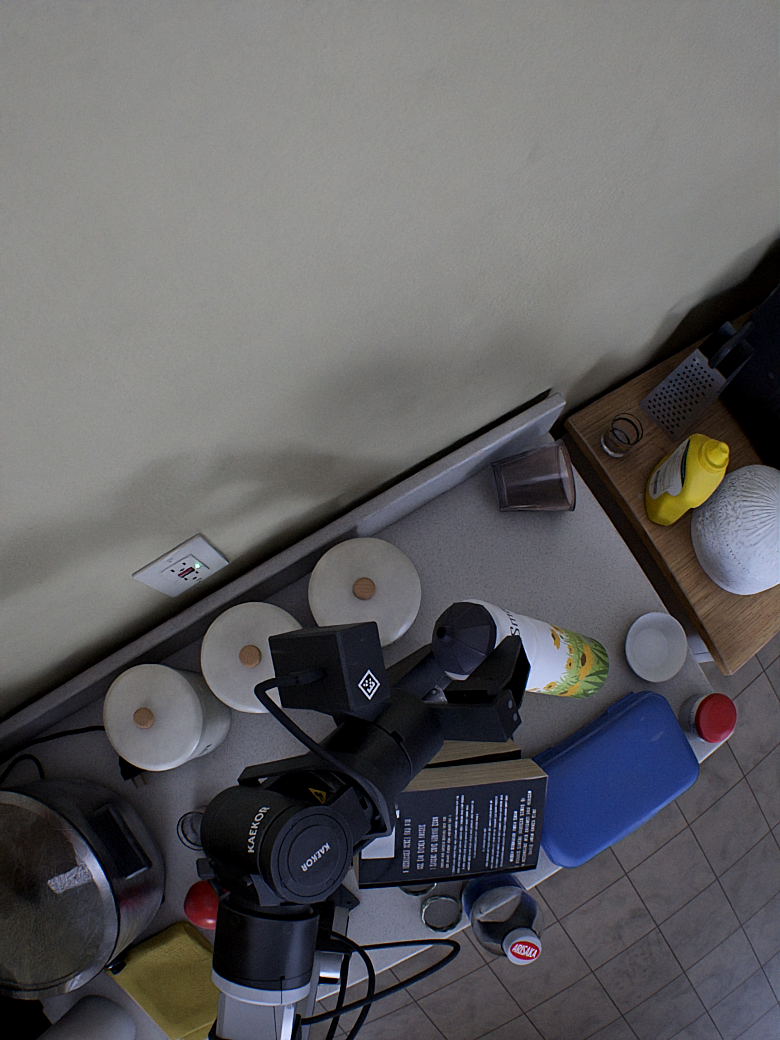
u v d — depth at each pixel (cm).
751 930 141.0
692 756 63.9
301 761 35.1
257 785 37.7
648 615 72.8
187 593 65.7
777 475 72.6
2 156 14.3
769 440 81.5
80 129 15.3
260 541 64.3
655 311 67.3
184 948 63.5
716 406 88.3
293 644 37.0
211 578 65.9
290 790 36.6
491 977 142.3
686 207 44.2
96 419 30.5
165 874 68.3
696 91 28.2
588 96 25.7
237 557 64.7
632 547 94.2
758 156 40.3
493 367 56.4
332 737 37.0
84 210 18.6
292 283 29.9
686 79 26.7
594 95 25.8
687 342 92.4
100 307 23.6
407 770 36.8
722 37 23.2
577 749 64.6
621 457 86.3
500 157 28.1
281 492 55.5
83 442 31.5
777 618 80.4
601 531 77.7
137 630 67.1
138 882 57.8
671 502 77.1
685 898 145.5
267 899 29.2
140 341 27.3
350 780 34.1
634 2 19.3
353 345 39.2
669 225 46.2
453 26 18.3
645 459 86.2
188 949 63.6
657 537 83.5
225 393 35.9
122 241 21.1
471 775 54.3
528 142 27.8
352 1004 32.8
